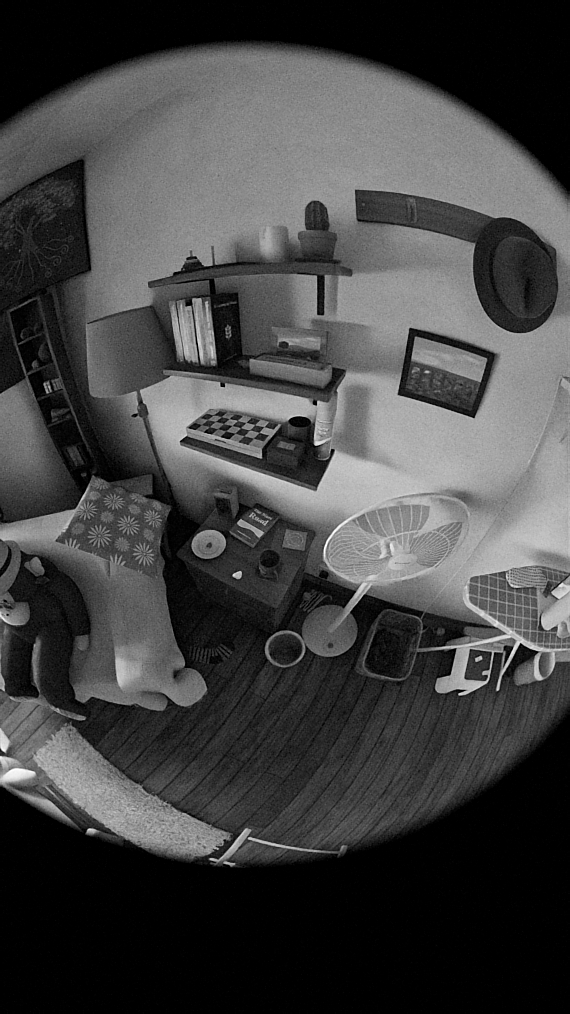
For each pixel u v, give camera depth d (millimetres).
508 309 301
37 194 490
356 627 1193
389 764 458
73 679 642
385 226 391
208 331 636
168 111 275
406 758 452
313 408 804
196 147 395
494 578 518
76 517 906
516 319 313
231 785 491
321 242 403
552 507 438
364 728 701
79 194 596
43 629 675
